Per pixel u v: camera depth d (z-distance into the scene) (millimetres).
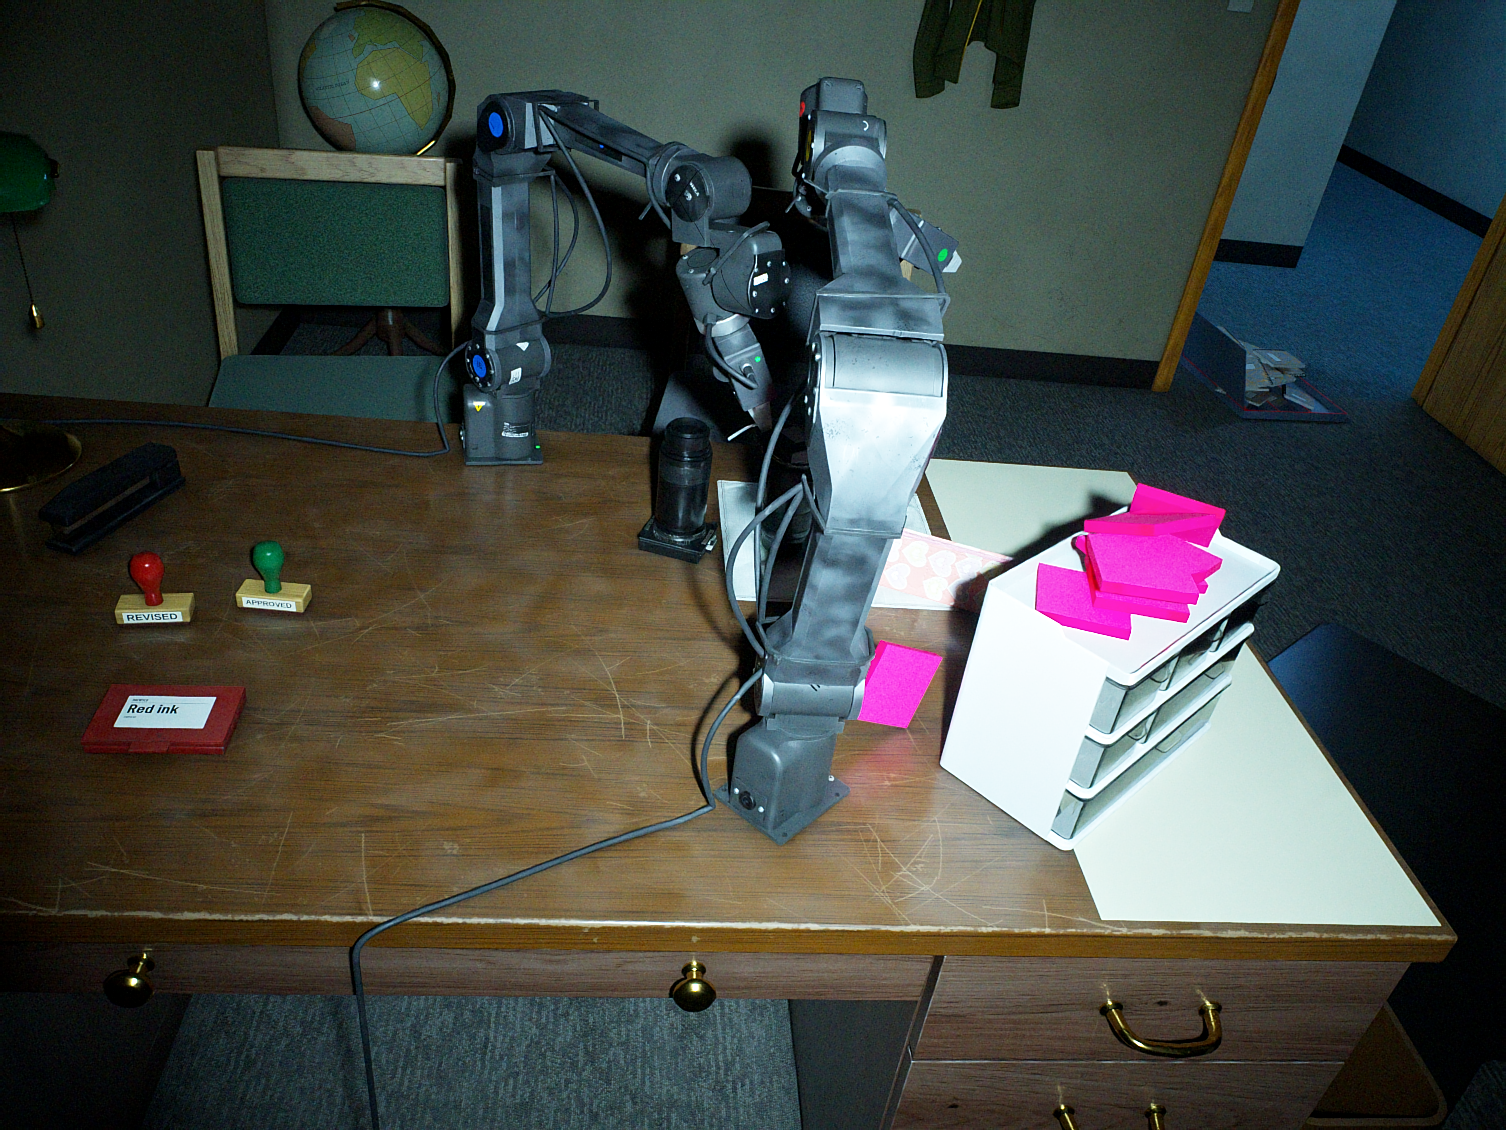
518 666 1100
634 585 1235
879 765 1043
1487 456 3635
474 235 3398
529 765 992
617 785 984
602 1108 1530
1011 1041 1004
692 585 1248
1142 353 3767
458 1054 1571
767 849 943
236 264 2153
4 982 878
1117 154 3401
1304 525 3155
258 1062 1529
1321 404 3886
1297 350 4333
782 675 891
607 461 1456
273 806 921
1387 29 7039
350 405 2067
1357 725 2421
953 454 3271
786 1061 1619
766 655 888
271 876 864
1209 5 3190
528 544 1278
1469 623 2823
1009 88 3207
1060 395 3715
